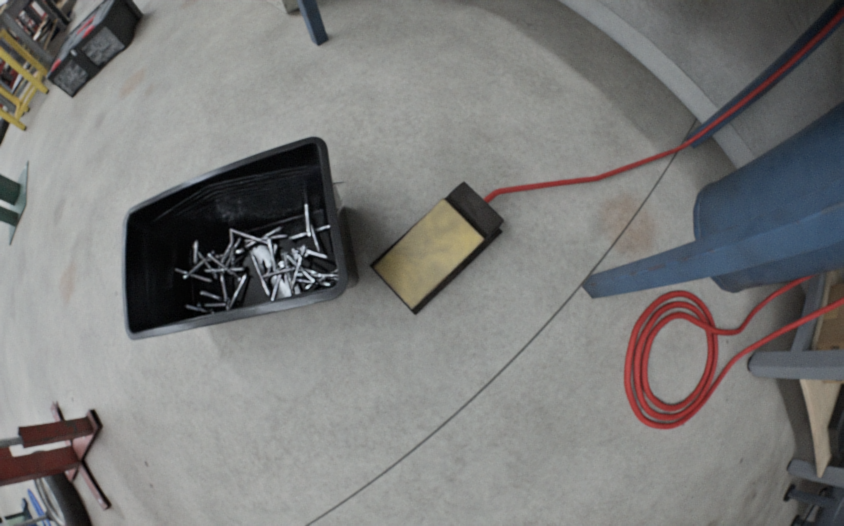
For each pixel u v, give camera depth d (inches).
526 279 22.67
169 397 20.29
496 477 19.70
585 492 19.18
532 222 23.52
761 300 22.20
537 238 23.28
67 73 25.36
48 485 11.35
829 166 7.92
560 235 23.34
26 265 22.20
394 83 26.04
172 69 27.55
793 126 15.26
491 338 21.83
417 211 23.61
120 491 17.26
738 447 18.96
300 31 27.83
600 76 26.82
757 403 19.86
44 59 27.57
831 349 11.44
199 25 29.26
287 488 19.21
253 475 19.30
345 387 21.05
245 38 27.97
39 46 23.22
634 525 18.06
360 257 22.91
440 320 22.07
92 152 25.50
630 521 18.21
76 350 20.44
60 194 24.41
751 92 14.72
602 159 24.76
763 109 17.81
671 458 19.40
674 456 19.43
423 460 20.01
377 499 19.27
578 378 21.20
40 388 18.62
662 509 18.22
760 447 18.58
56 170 25.32
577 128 25.34
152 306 17.00
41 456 10.74
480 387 21.14
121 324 21.39
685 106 26.67
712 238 10.26
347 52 26.93
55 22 29.57
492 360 21.52
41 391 18.55
